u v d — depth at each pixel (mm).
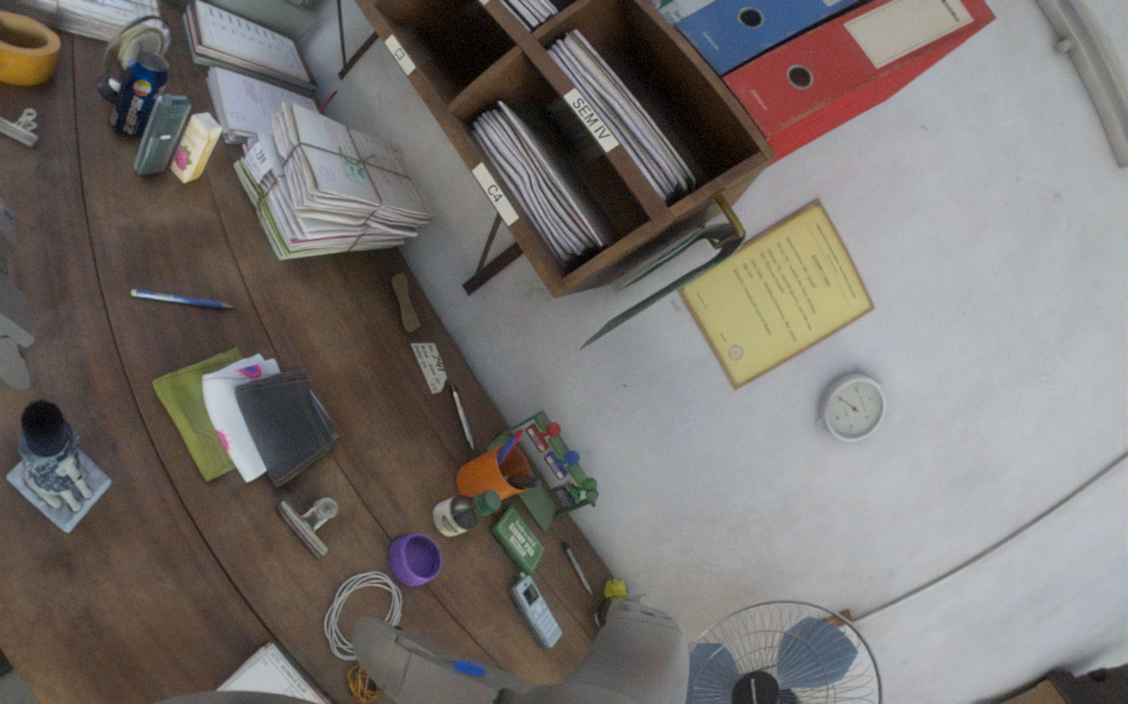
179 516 255
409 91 729
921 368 565
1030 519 514
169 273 337
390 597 409
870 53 245
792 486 696
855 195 540
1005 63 350
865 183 528
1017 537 523
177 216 366
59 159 217
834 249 572
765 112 298
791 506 706
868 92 303
